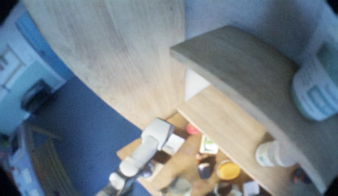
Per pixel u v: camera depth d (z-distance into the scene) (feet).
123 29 0.867
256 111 0.459
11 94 4.171
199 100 1.503
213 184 1.889
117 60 1.077
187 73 2.015
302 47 0.475
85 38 0.719
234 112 1.386
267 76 0.530
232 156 1.123
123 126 5.683
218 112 1.404
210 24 0.983
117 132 5.533
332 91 0.201
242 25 0.752
